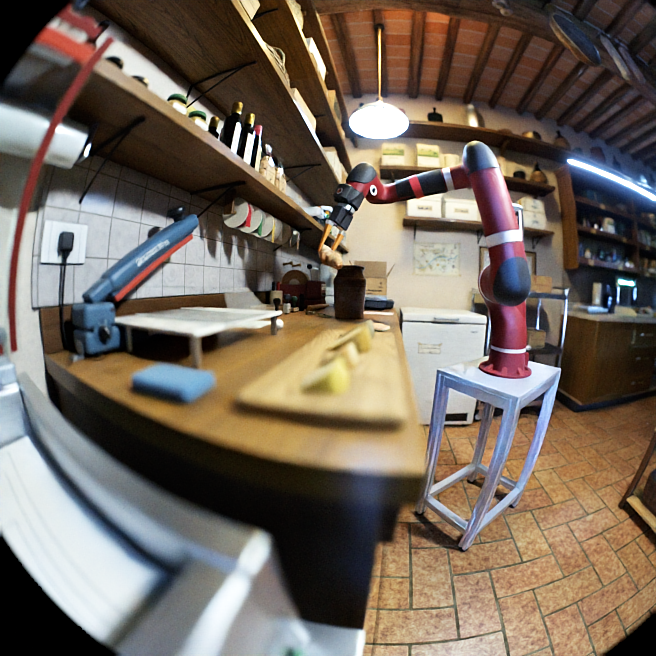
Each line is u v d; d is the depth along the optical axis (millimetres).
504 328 816
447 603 448
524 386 690
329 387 260
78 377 214
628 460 874
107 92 159
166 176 531
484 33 1081
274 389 263
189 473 204
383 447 195
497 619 314
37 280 219
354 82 1937
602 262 1816
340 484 171
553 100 1553
